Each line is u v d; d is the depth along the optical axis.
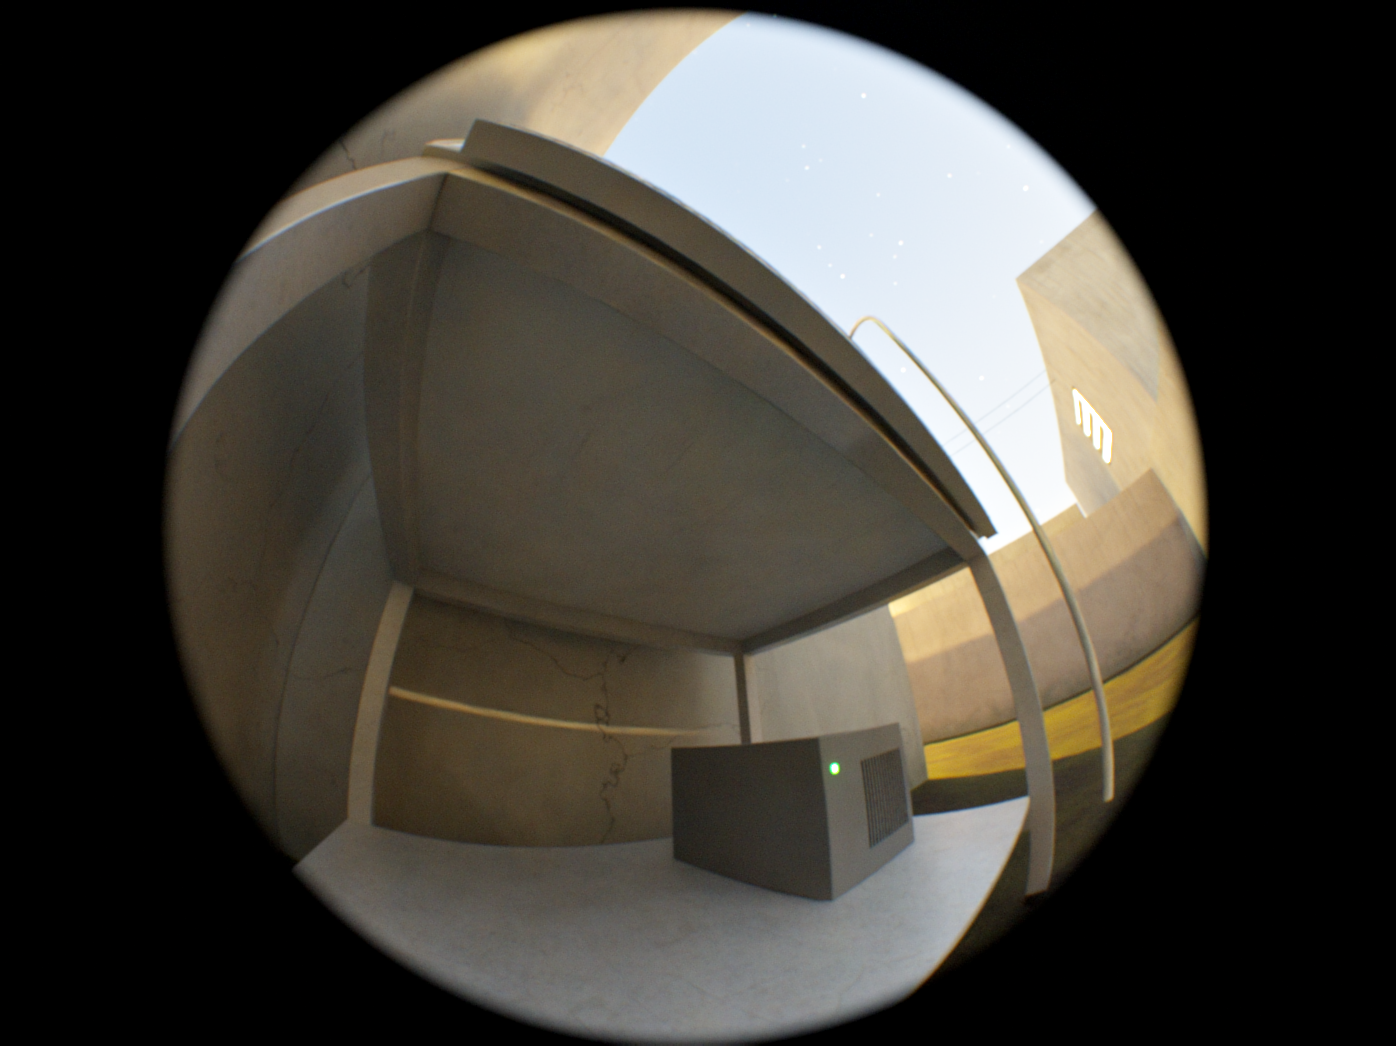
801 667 1.515
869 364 0.285
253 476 0.295
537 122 0.526
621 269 0.204
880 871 0.306
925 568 0.665
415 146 0.247
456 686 0.732
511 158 0.139
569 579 0.691
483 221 0.161
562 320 0.274
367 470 0.797
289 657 0.484
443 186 0.132
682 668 1.156
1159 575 1.834
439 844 0.377
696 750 0.556
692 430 0.387
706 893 0.333
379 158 0.199
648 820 0.814
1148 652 1.734
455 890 0.238
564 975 0.127
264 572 0.370
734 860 0.394
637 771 0.882
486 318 0.262
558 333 0.284
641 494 0.478
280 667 0.437
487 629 0.852
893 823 0.372
